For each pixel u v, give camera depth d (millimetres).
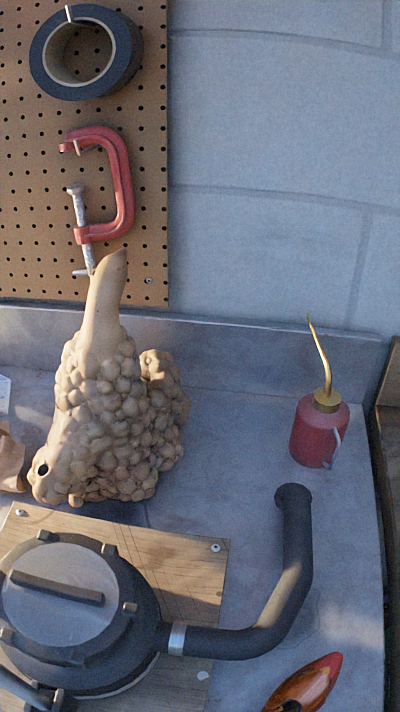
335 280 580
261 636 337
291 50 412
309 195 518
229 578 454
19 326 682
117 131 481
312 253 563
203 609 408
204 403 677
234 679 358
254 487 556
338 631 395
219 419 651
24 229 575
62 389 472
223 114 473
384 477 573
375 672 349
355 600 423
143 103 457
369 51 394
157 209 536
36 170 521
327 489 550
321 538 492
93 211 548
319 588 439
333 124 459
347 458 590
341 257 559
